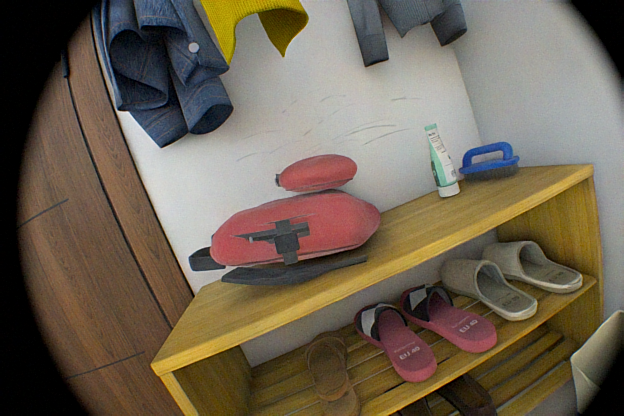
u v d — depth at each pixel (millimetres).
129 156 528
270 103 591
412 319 582
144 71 428
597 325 504
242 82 574
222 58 469
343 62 615
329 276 394
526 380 545
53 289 525
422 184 688
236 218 402
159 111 485
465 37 615
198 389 365
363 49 583
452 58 672
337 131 629
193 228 583
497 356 642
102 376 566
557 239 552
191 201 577
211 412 369
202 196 581
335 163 397
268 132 597
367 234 400
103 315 557
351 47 615
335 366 522
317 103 612
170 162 559
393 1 514
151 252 556
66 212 519
